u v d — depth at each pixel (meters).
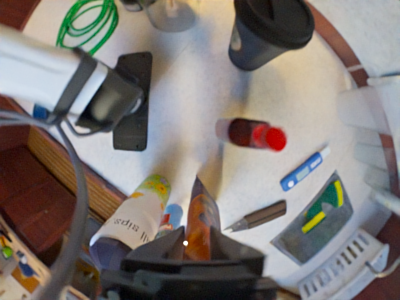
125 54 0.222
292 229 0.404
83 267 1.243
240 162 0.275
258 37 0.095
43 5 0.160
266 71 0.204
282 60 0.186
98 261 0.119
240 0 0.072
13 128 1.064
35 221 0.928
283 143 0.094
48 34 0.210
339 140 0.209
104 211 1.516
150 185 0.250
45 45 0.065
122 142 0.286
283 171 0.264
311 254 0.335
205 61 0.219
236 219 0.317
